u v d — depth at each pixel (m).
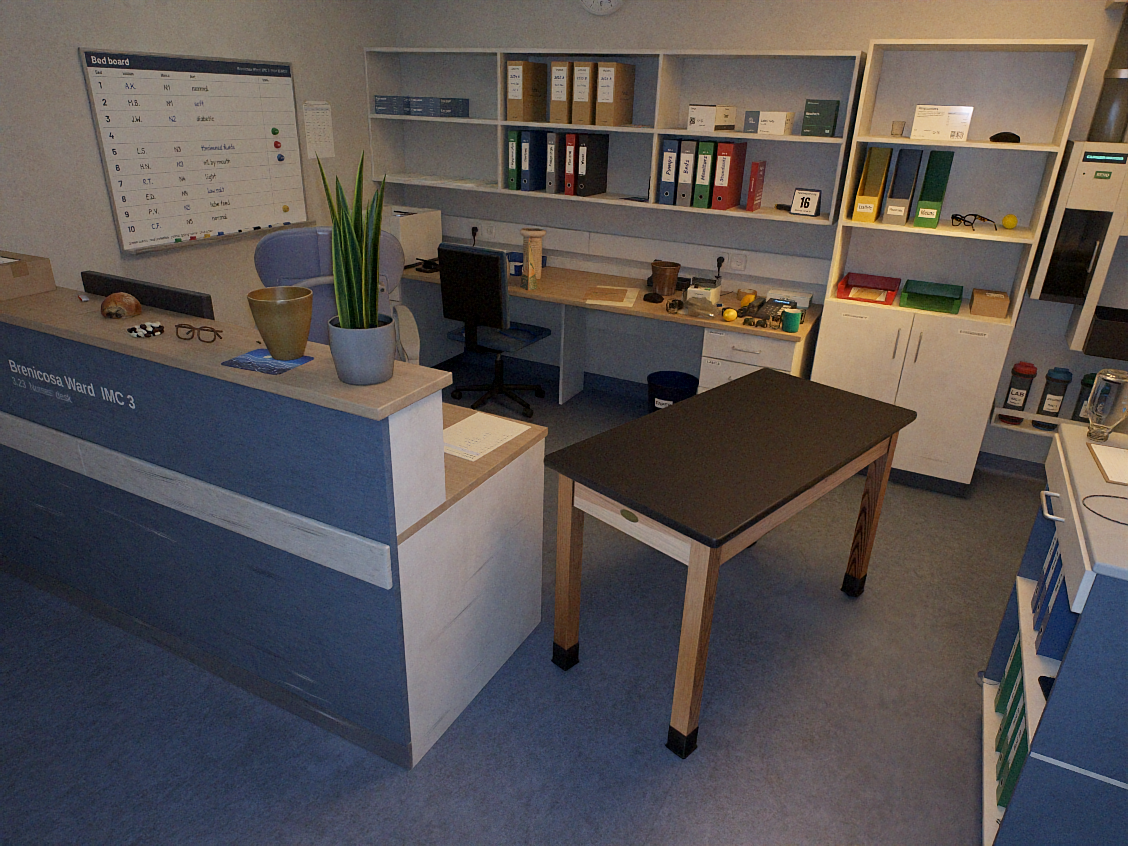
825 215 3.714
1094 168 3.030
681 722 2.085
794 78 3.680
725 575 2.957
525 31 4.215
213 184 3.681
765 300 4.017
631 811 1.961
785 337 3.440
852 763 2.129
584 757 2.116
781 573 2.983
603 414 4.426
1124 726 1.429
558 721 2.235
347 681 2.021
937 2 3.318
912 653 2.569
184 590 2.247
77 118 3.077
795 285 4.022
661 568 2.986
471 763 2.084
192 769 2.035
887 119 3.547
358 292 1.634
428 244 4.557
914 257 3.699
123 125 3.234
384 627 1.865
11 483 2.522
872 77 3.283
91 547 2.421
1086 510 1.515
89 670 2.363
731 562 3.042
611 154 4.235
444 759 2.094
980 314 3.346
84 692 2.277
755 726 2.244
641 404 4.593
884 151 3.482
